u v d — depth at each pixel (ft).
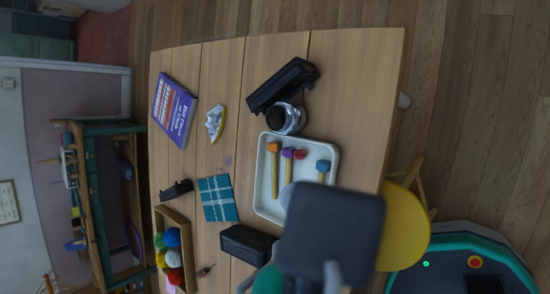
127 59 8.918
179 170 2.427
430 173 3.112
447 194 2.999
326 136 1.383
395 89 1.123
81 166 5.807
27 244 6.678
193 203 2.338
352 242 0.169
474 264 2.171
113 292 8.920
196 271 2.518
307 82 1.362
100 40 11.302
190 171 2.296
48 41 13.458
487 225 2.708
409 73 3.124
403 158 3.318
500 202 2.599
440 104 2.938
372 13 3.299
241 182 1.862
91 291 8.432
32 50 12.812
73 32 15.871
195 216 2.355
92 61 12.583
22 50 12.331
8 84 5.537
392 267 2.090
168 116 2.334
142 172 8.949
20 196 6.377
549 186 2.247
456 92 2.798
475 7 2.498
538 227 2.337
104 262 6.873
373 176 1.242
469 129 2.758
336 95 1.315
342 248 0.168
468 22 2.580
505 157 2.529
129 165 7.495
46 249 7.225
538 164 2.308
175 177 2.500
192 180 2.293
